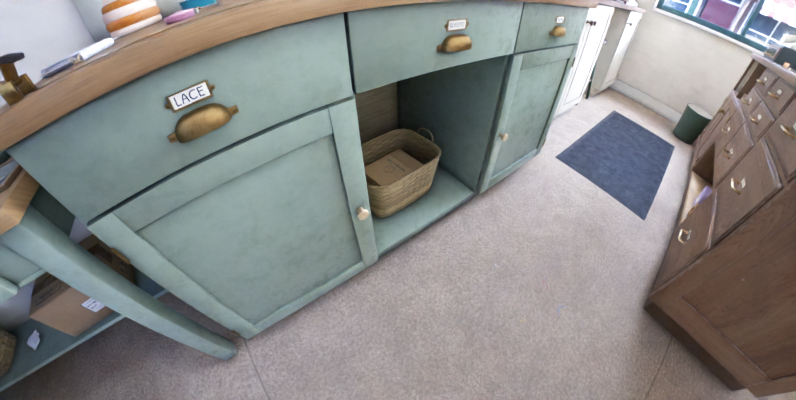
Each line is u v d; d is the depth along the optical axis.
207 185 0.386
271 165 0.457
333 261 0.770
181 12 0.298
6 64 0.135
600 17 1.234
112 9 0.348
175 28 0.234
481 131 0.931
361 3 0.344
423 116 1.168
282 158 0.464
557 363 0.752
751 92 0.792
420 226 1.017
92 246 0.609
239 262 0.539
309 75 0.393
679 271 0.675
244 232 0.503
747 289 0.467
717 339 0.572
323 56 0.386
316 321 0.873
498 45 0.617
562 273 0.982
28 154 0.176
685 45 1.568
